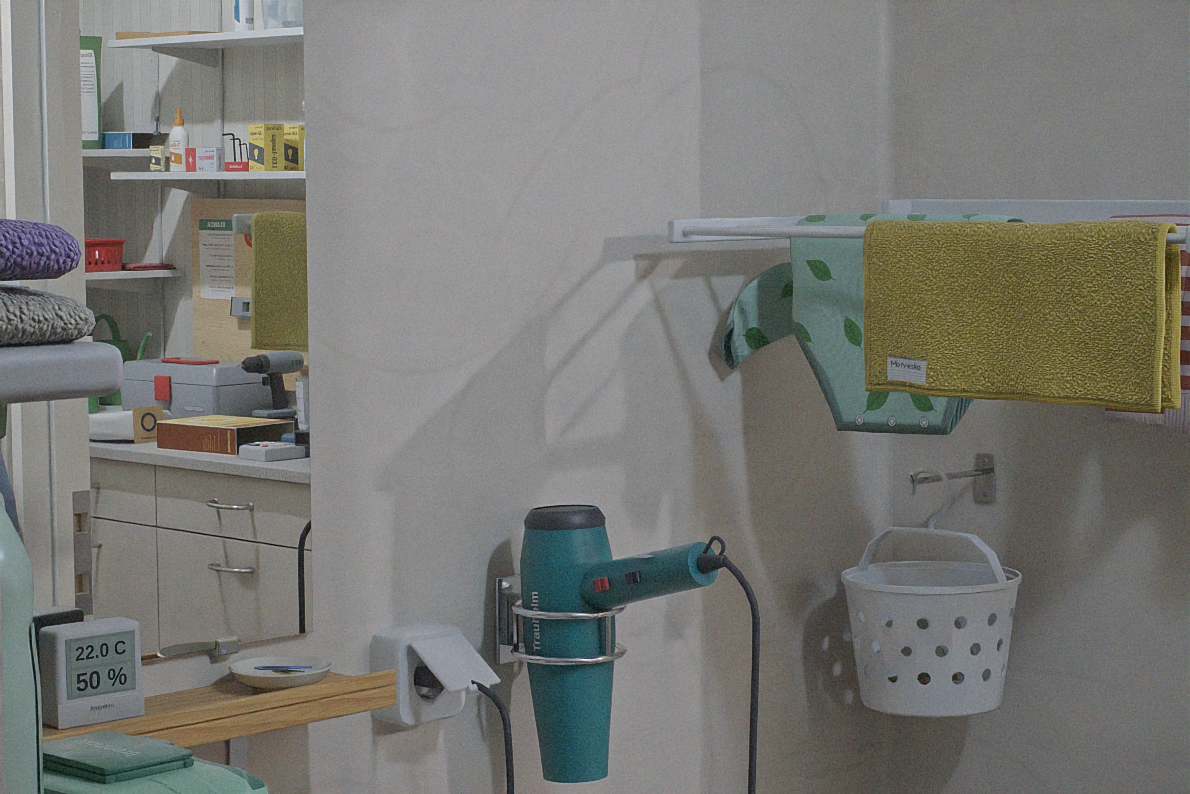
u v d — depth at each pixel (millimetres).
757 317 2513
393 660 2195
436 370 2253
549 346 2352
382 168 2195
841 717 2696
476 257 2280
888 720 2739
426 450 2250
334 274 2164
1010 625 2538
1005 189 2588
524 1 2304
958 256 2149
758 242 2555
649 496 2462
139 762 1185
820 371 2420
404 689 2199
